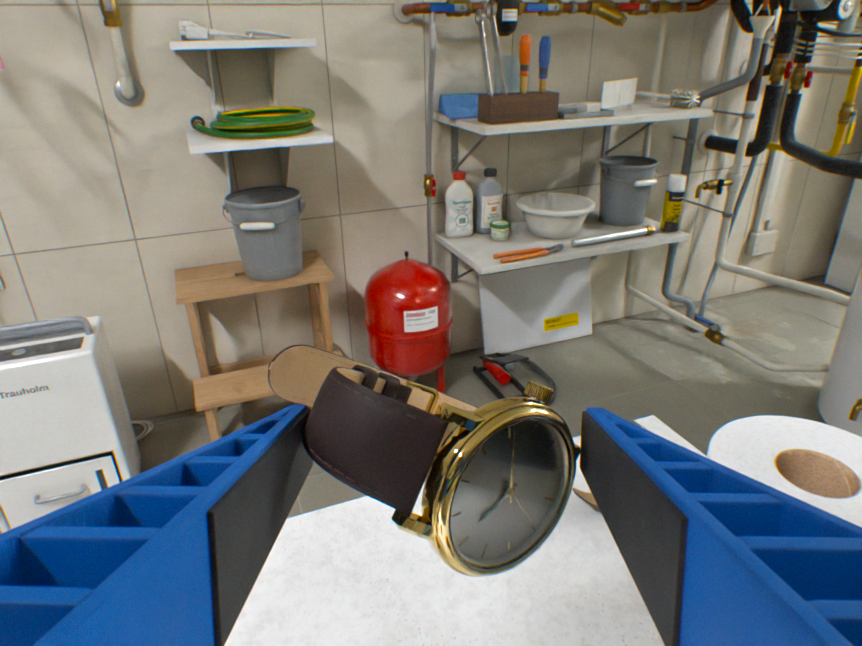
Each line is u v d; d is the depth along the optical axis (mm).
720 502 86
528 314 2310
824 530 79
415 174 1963
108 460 1486
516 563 131
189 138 1487
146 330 1840
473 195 2073
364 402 119
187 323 1879
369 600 382
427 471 117
